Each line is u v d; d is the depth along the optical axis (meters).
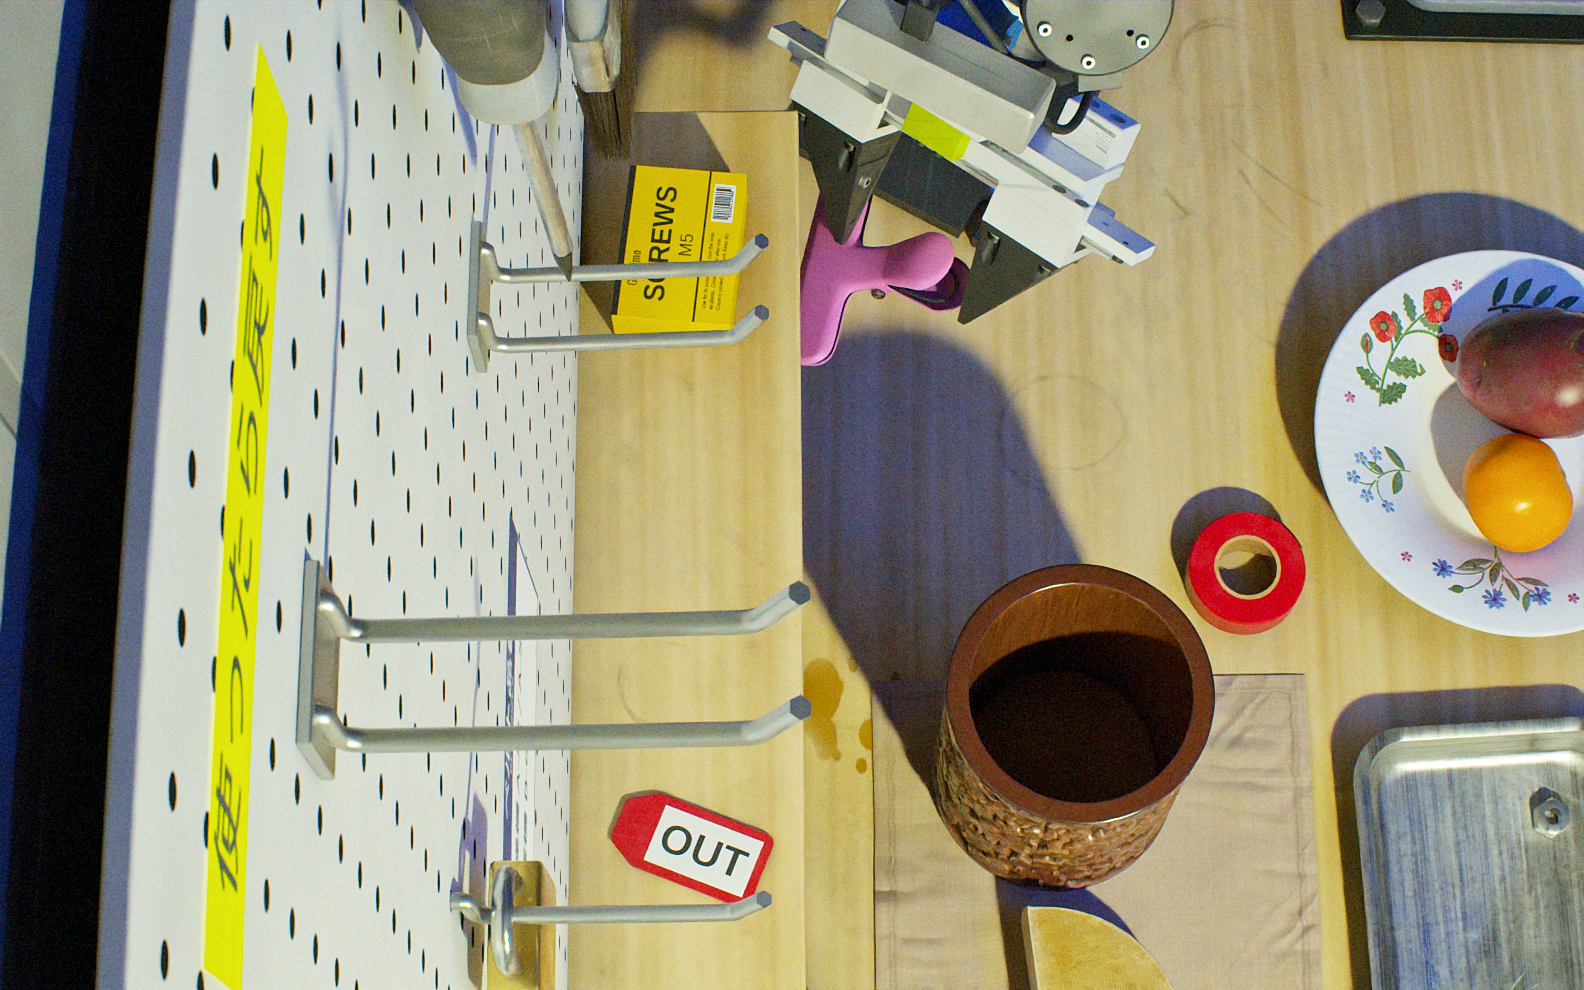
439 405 0.726
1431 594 1.367
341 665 0.565
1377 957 1.322
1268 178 1.490
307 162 0.529
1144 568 1.416
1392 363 1.419
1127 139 1.224
